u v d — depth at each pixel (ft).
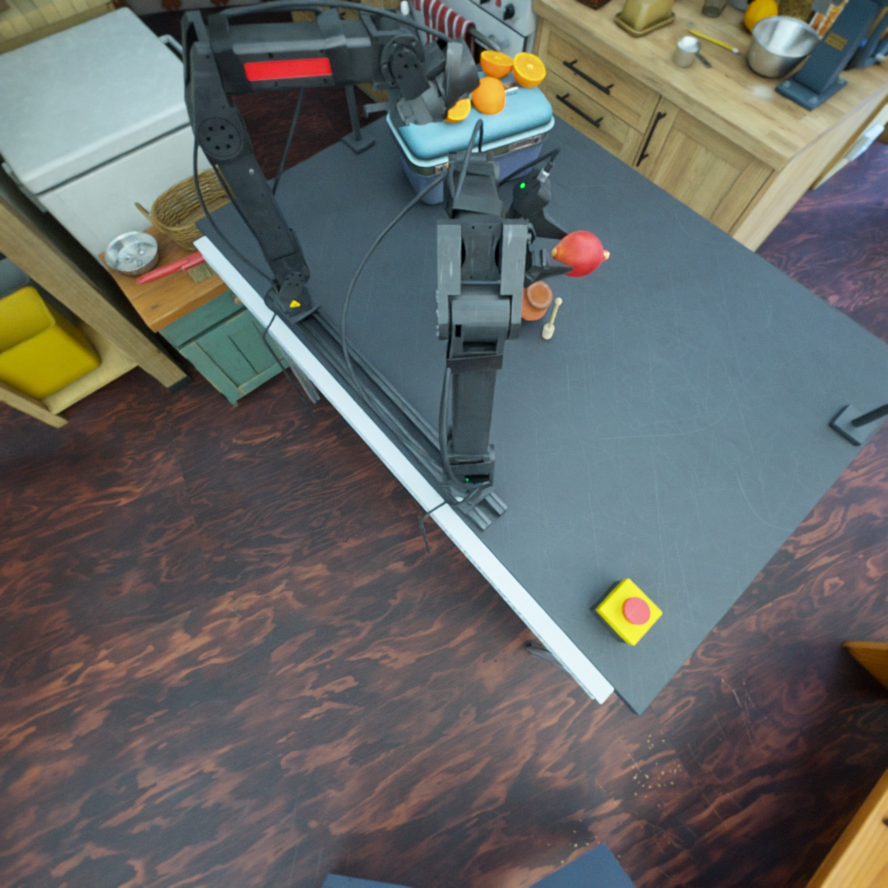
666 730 4.792
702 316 3.109
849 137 4.890
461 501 2.325
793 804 4.566
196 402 6.154
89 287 4.461
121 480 5.742
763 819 4.518
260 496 5.683
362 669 4.979
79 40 4.537
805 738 4.776
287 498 5.676
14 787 4.560
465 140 3.026
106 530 5.510
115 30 4.603
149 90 4.264
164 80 4.320
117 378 6.278
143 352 5.408
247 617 5.163
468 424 1.947
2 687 4.884
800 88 4.032
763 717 4.844
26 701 4.838
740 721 4.829
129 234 4.428
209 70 1.643
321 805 4.528
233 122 1.818
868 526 5.612
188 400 6.164
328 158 3.643
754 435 2.786
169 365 5.803
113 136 4.048
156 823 4.463
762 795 4.591
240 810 4.508
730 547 2.534
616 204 3.487
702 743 4.752
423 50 1.872
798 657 5.062
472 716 4.824
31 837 4.414
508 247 1.400
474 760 4.679
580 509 2.606
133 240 4.479
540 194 1.978
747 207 4.381
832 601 5.284
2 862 4.343
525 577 2.465
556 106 5.381
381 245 3.316
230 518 5.577
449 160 1.838
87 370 5.916
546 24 4.837
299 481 5.759
